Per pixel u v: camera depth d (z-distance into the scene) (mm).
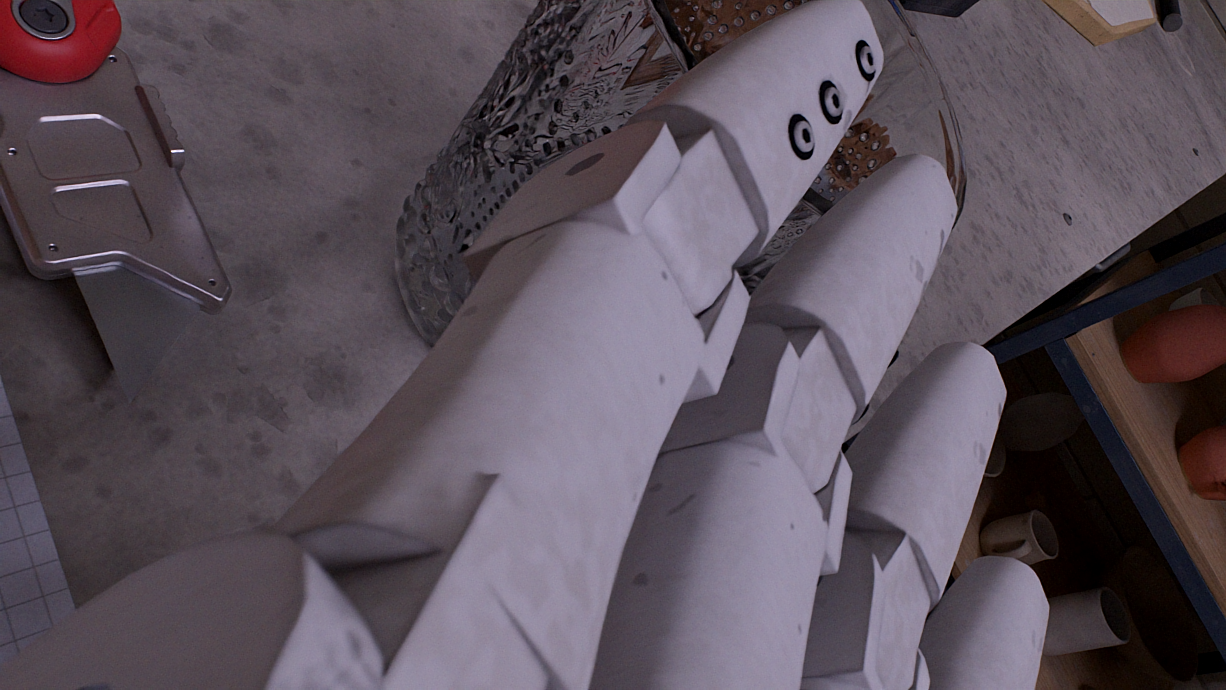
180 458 161
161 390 163
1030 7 630
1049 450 1852
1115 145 622
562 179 60
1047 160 520
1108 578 1641
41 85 158
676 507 59
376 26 233
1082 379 1274
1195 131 803
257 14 211
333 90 216
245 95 200
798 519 61
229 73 199
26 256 149
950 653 88
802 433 69
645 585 54
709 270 60
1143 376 1315
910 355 334
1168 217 1684
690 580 53
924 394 91
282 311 184
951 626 91
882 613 72
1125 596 1587
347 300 195
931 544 80
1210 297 1505
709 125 63
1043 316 1878
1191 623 1710
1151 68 796
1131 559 1727
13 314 153
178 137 186
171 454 160
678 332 52
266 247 188
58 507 146
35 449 147
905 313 83
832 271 78
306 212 197
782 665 53
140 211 161
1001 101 512
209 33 200
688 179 61
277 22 214
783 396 66
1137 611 1744
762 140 65
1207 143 814
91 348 159
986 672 86
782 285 78
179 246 163
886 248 82
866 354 77
